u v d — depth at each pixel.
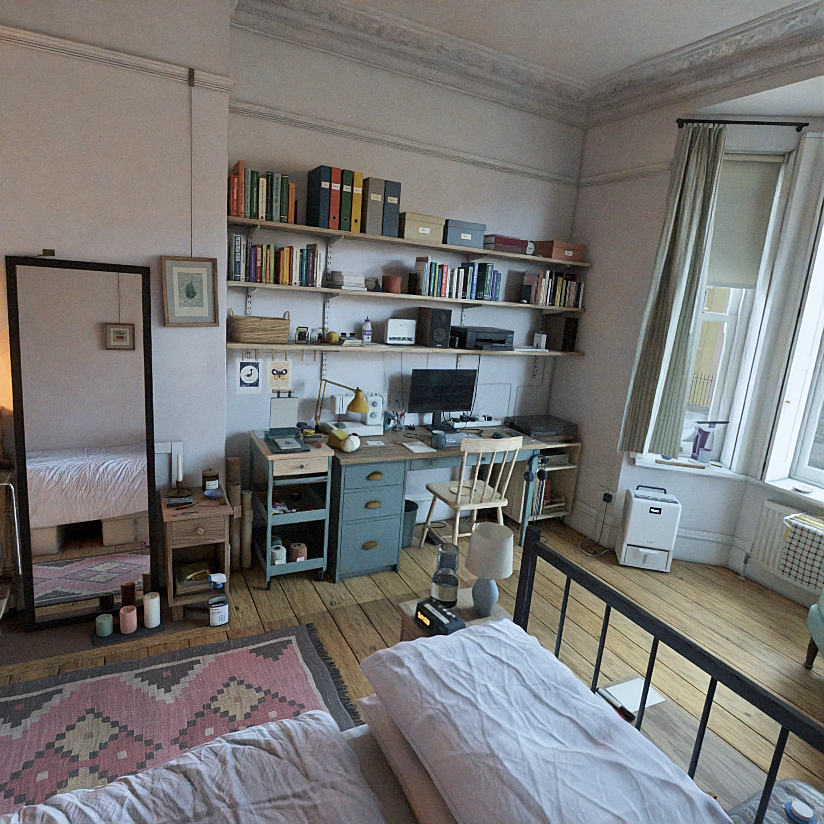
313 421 3.364
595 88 3.400
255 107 2.790
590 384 3.851
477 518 4.055
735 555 3.522
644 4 2.441
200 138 2.462
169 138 2.406
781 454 3.291
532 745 1.002
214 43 2.401
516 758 0.957
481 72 3.289
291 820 0.980
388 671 1.183
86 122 2.254
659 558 3.416
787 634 2.857
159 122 2.374
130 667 2.227
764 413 3.288
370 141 3.124
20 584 2.512
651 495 3.439
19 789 1.661
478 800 0.897
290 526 3.358
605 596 1.204
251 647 2.415
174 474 2.726
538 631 2.720
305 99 2.917
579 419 3.956
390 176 3.235
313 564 2.951
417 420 3.714
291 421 2.921
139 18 2.255
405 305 3.475
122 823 0.981
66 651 2.295
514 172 3.614
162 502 2.546
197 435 2.758
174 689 2.130
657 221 3.323
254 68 2.770
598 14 2.562
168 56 2.333
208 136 2.475
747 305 3.435
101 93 2.255
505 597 3.009
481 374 3.876
